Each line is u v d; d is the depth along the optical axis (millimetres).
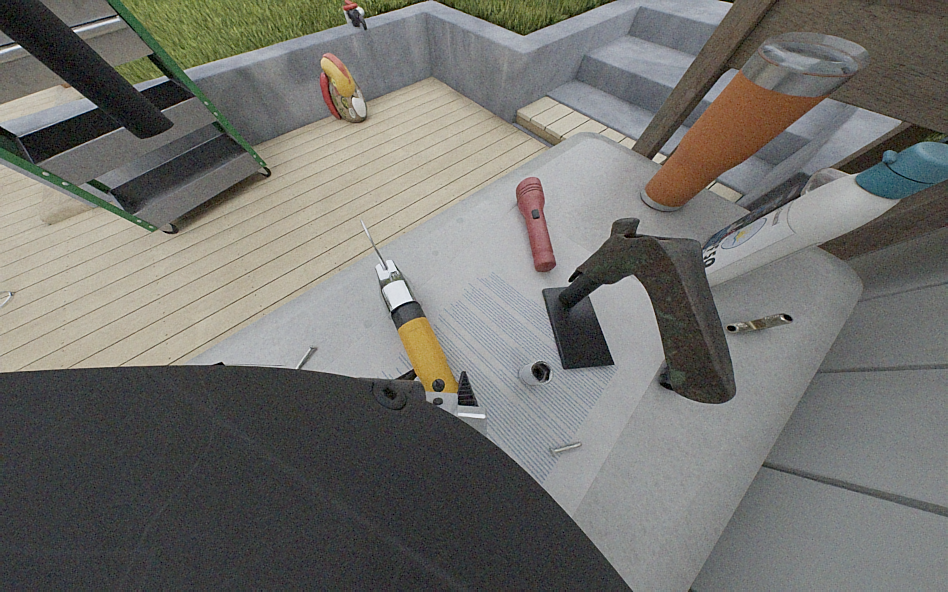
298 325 281
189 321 919
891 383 251
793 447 266
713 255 247
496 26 1343
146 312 944
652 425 222
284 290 971
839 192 167
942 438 198
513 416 229
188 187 1060
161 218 1047
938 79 252
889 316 310
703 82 366
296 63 1322
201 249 1087
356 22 1367
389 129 1499
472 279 302
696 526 192
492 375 247
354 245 1070
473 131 1460
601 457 212
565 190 373
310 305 293
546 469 209
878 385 258
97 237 1143
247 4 1855
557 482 205
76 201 1212
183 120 943
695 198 356
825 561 188
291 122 1498
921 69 256
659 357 250
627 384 239
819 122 1038
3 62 633
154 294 982
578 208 354
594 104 1395
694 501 197
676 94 397
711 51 344
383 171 1307
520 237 332
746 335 259
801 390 238
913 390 235
